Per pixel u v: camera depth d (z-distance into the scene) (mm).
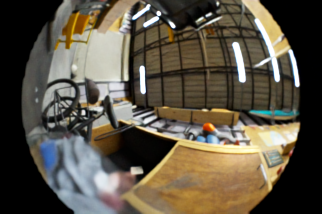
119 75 4108
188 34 2880
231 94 2546
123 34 3850
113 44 3391
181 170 273
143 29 3582
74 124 372
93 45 2437
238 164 186
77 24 274
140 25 3943
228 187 106
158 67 3905
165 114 2321
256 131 766
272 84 960
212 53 2677
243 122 1374
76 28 313
